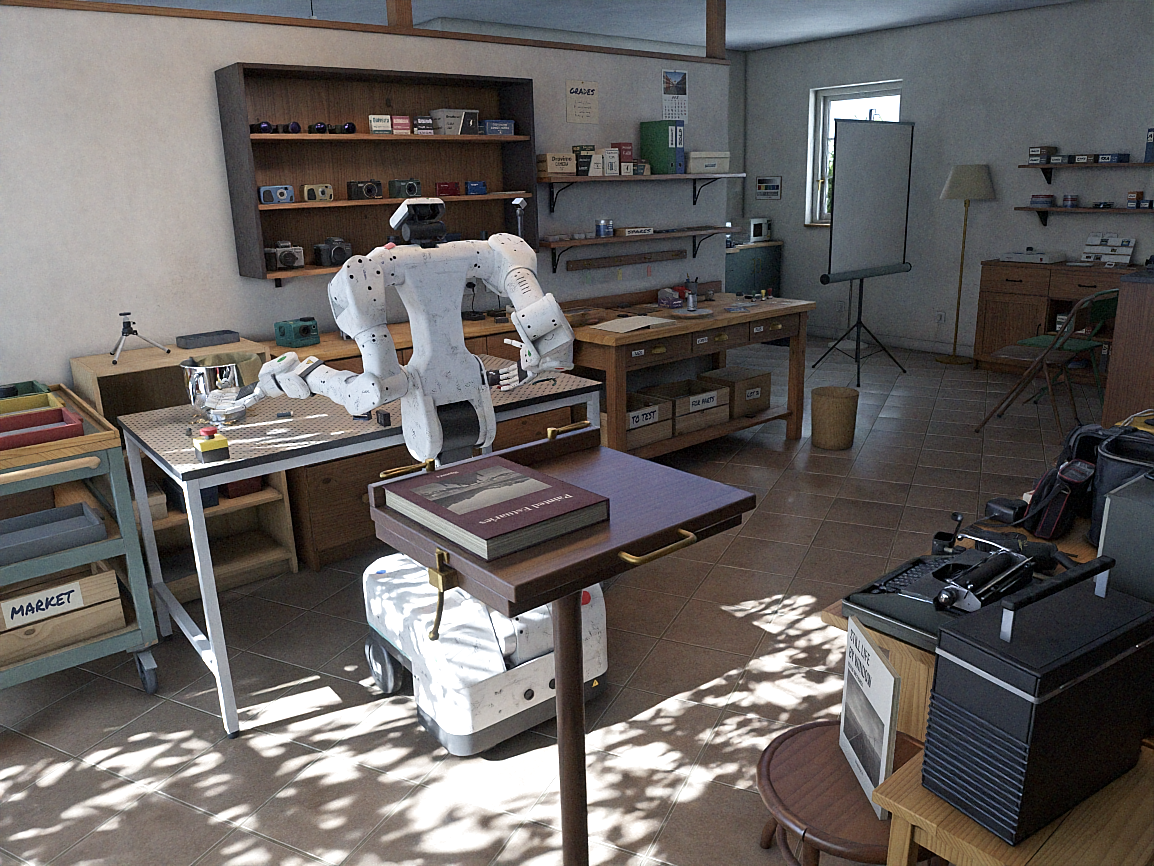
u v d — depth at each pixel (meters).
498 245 2.334
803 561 3.334
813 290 7.957
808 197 7.835
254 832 1.988
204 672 2.668
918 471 4.296
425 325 2.272
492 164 3.988
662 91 4.588
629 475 1.263
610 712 2.415
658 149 4.450
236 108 3.047
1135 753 1.377
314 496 3.268
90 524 2.553
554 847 1.921
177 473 2.126
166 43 3.026
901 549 3.407
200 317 3.294
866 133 5.826
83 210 2.964
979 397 5.679
